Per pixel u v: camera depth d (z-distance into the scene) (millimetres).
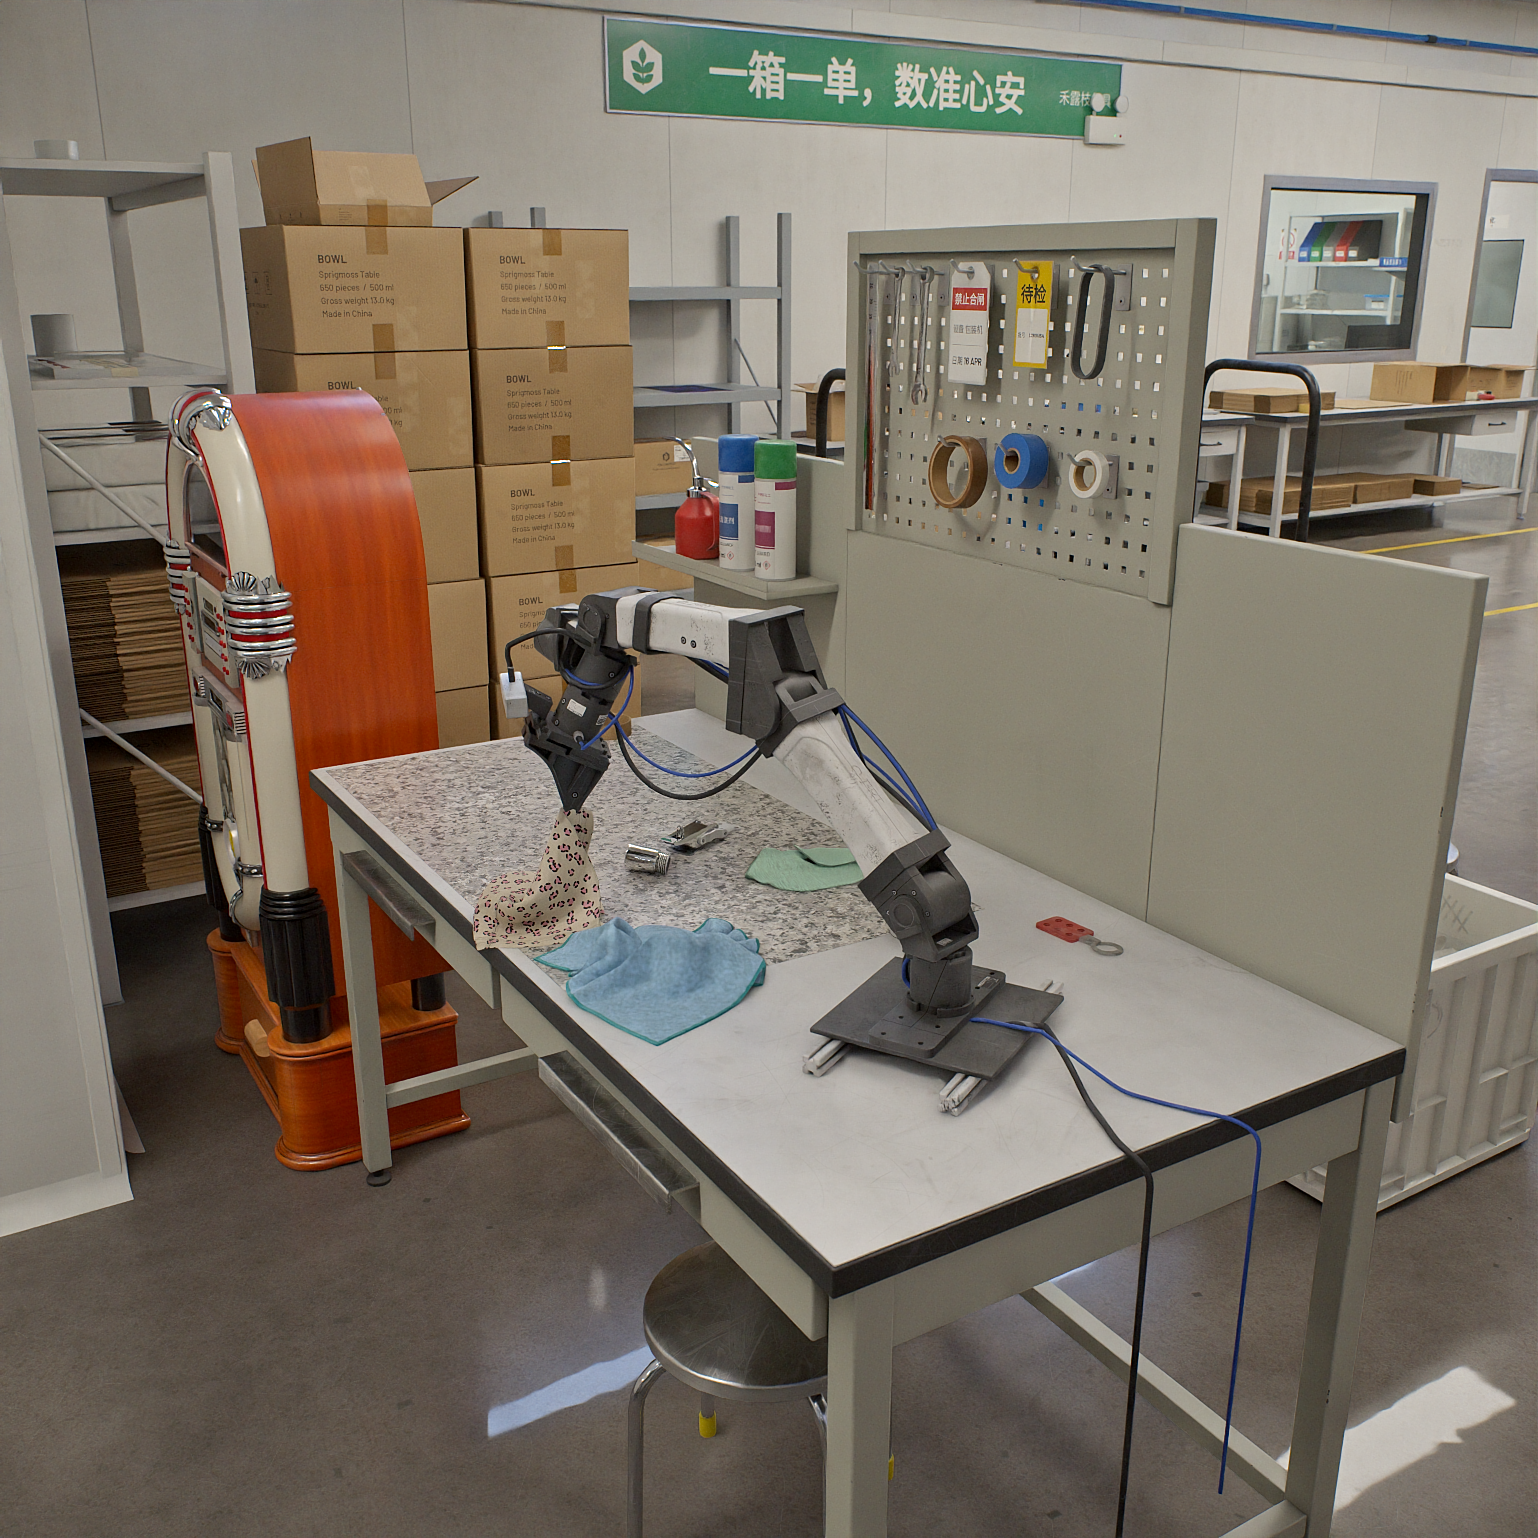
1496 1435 2071
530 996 1704
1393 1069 1546
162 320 6012
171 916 3752
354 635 2490
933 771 2170
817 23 7063
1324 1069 1506
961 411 1996
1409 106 9274
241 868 2644
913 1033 1501
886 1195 1301
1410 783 1495
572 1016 1615
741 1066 1513
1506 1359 2216
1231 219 8772
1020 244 1829
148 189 3517
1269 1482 1770
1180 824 1771
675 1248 2471
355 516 2459
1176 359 1650
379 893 2095
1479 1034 2594
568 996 1660
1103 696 1846
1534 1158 2720
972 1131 1398
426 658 2564
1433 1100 2561
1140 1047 1549
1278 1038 1567
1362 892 1565
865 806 1543
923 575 2114
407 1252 2462
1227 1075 1495
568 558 3797
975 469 1920
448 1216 2556
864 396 2173
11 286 2838
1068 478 1844
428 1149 2751
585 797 1830
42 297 5776
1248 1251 1444
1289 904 1651
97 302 5876
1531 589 7614
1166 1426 2088
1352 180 9181
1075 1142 1380
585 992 1639
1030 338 1818
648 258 6994
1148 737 1792
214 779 2824
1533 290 10649
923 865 1564
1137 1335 1398
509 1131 2809
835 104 7269
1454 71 9323
